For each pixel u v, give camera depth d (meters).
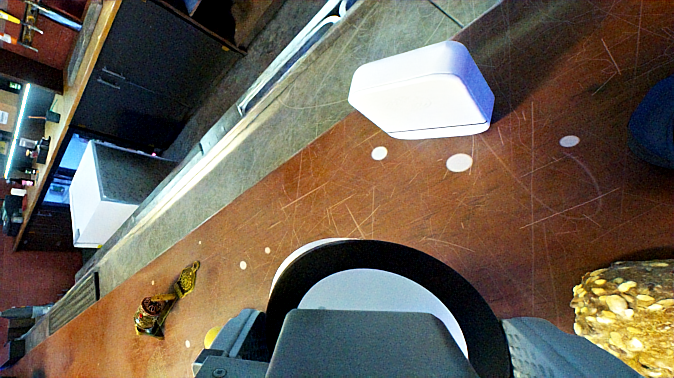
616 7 0.168
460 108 0.179
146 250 0.634
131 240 0.700
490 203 0.200
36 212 3.067
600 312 0.148
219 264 0.410
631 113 0.160
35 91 2.479
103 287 0.807
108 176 1.596
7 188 3.566
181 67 1.892
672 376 0.127
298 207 0.320
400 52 0.278
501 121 0.201
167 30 1.663
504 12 0.206
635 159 0.158
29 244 3.688
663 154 0.138
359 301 0.114
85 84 1.833
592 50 0.173
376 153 0.262
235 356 0.108
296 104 0.367
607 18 0.171
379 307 0.112
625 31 0.165
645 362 0.134
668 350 0.129
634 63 0.161
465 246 0.208
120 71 1.830
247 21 1.804
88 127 2.181
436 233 0.222
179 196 0.555
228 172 0.453
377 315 0.064
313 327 0.064
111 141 2.370
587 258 0.166
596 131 0.169
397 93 0.177
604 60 0.170
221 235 0.413
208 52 1.836
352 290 0.116
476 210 0.205
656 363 0.131
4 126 2.424
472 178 0.209
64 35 2.143
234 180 0.440
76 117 2.077
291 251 0.320
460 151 0.216
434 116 0.196
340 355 0.053
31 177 3.128
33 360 1.301
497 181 0.199
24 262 3.758
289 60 0.681
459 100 0.171
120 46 1.690
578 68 0.177
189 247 0.471
